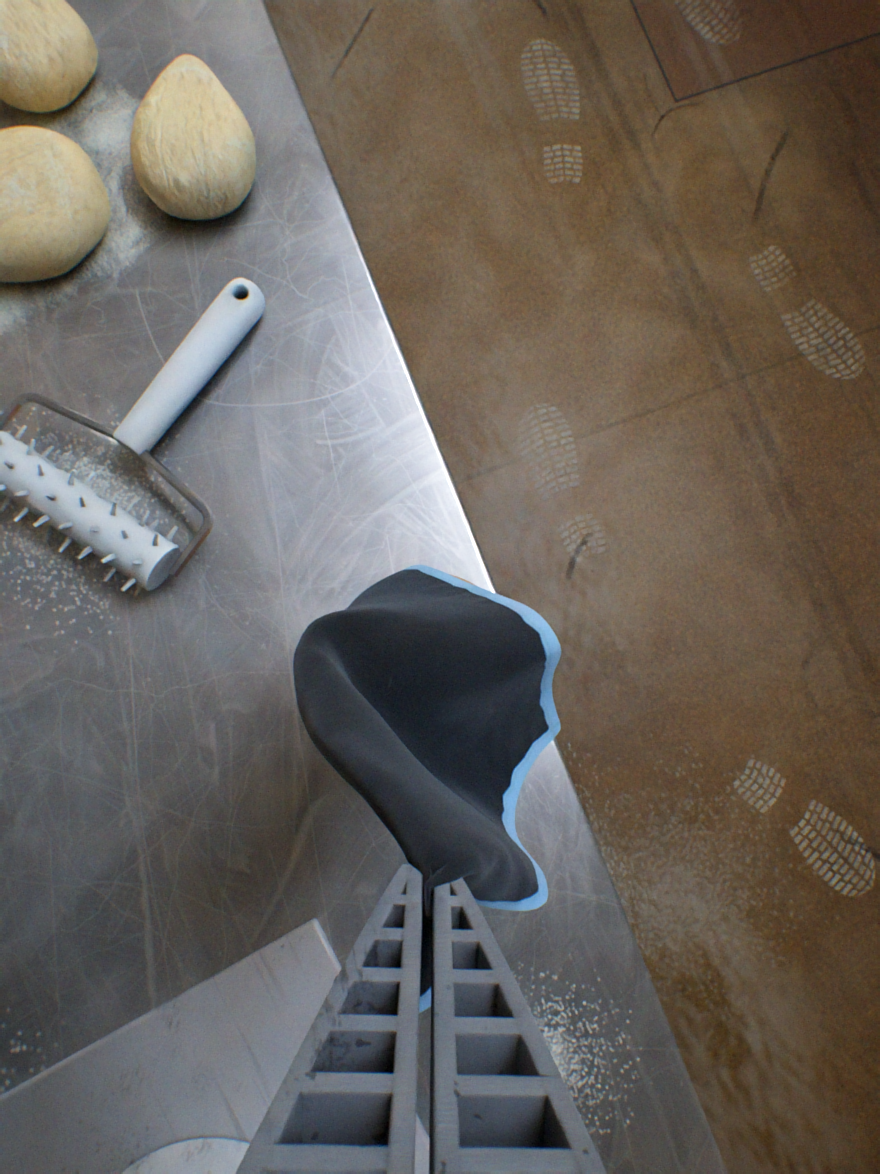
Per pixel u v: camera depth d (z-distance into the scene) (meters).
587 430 1.453
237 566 0.496
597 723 1.395
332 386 0.512
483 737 0.291
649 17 1.552
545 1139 0.105
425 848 0.164
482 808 0.276
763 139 1.534
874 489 1.465
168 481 0.477
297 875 0.477
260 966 0.462
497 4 1.540
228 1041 0.456
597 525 1.434
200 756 0.483
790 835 1.388
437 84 1.515
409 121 1.504
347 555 0.500
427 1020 0.472
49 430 0.500
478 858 0.167
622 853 1.372
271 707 0.488
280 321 0.515
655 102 1.532
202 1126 0.451
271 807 0.481
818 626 1.432
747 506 1.451
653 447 1.455
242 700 0.487
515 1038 0.116
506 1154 0.095
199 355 0.483
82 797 0.477
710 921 1.366
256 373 0.511
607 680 1.404
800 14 1.568
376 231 1.477
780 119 1.540
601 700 1.399
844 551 1.450
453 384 1.451
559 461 1.444
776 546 1.445
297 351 0.513
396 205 1.484
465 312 1.467
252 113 0.530
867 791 1.403
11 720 0.480
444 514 0.506
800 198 1.524
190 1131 0.450
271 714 0.487
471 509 1.427
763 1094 1.338
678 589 1.428
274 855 0.478
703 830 1.382
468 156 1.502
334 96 1.503
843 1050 1.352
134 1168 0.442
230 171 0.487
